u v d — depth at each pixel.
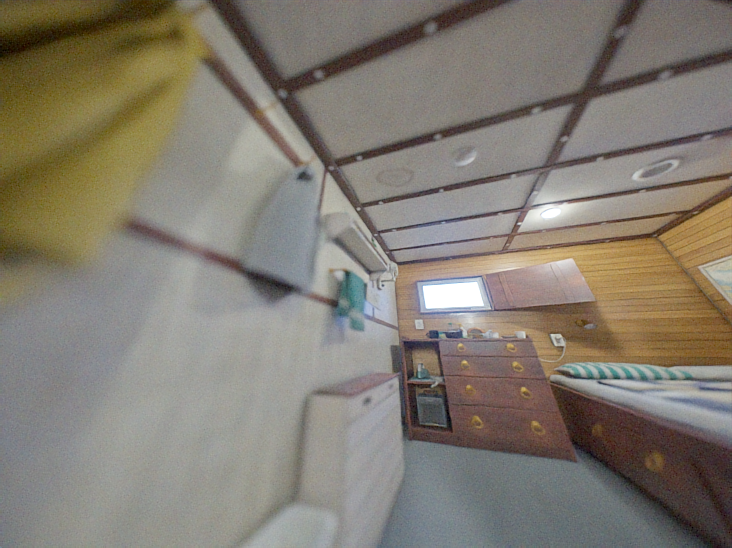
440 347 1.748
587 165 1.263
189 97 0.544
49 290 0.299
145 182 0.425
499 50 0.781
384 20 0.712
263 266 0.561
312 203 0.721
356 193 1.505
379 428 0.916
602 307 1.878
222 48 0.678
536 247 2.242
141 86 0.316
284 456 0.621
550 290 1.869
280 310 0.712
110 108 0.282
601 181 1.381
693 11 0.688
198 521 0.408
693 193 1.480
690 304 1.714
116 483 0.323
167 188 0.460
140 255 0.398
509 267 2.287
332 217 1.139
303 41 0.763
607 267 2.010
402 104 0.956
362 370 1.249
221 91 0.644
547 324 1.943
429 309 2.312
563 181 1.384
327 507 0.594
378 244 2.183
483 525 0.800
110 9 0.385
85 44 0.271
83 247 0.238
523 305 1.942
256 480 0.530
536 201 1.572
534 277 1.978
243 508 0.489
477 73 0.847
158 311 0.408
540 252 2.262
